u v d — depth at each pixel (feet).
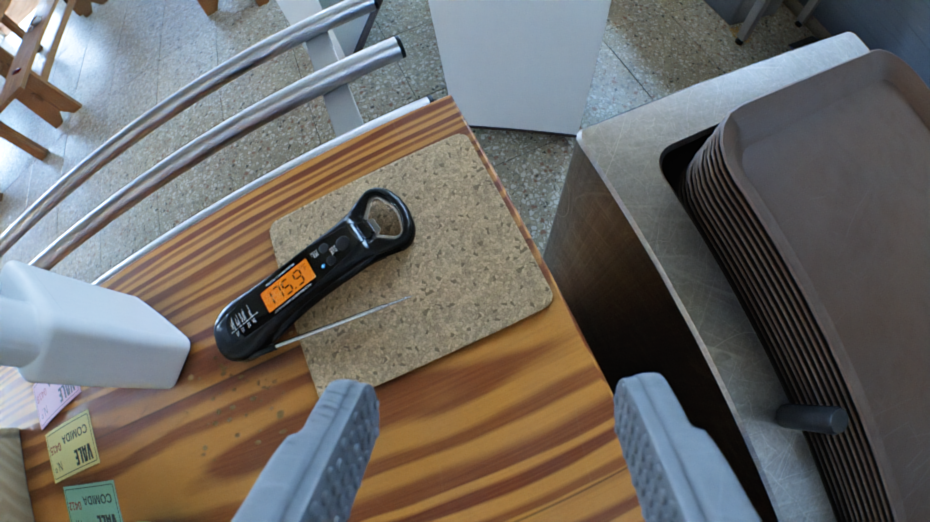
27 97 4.565
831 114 0.833
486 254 0.834
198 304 0.869
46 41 6.990
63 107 5.267
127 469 0.750
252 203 0.939
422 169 0.907
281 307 0.767
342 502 0.223
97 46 6.181
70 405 0.810
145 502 0.722
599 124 0.997
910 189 0.749
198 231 0.931
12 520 0.620
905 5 2.952
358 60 1.404
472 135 0.943
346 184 0.914
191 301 0.873
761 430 0.738
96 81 5.721
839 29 4.127
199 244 0.919
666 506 0.185
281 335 0.807
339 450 0.235
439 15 2.749
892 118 0.818
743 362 0.789
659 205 0.917
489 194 0.875
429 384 0.776
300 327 0.819
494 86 3.505
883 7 3.273
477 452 0.728
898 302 0.671
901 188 0.752
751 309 0.855
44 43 6.989
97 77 5.761
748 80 1.015
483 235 0.847
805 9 4.336
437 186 0.891
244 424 0.774
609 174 0.952
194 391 0.803
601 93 4.421
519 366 0.773
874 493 0.546
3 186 5.315
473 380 0.772
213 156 4.658
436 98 4.569
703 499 0.166
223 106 4.923
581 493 0.687
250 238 0.909
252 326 0.760
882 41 3.549
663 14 4.793
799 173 0.790
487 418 0.747
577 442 0.718
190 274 0.896
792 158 0.803
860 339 0.661
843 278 0.706
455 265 0.832
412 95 4.619
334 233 0.806
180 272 0.900
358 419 0.268
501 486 0.705
